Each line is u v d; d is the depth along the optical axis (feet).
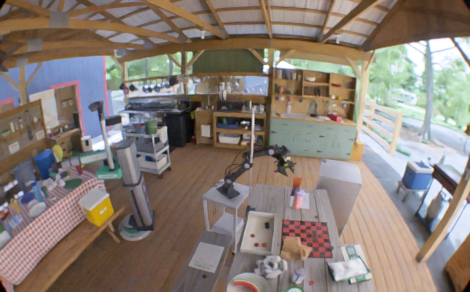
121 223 6.714
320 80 12.941
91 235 4.361
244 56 14.411
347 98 12.835
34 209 3.382
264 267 2.944
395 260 4.366
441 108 82.429
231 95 15.112
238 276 2.881
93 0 7.312
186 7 10.409
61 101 18.264
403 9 4.945
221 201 5.306
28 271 1.947
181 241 6.446
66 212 4.361
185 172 11.571
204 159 13.371
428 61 14.910
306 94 12.968
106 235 6.045
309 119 12.450
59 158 7.028
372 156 13.631
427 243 3.644
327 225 4.061
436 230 3.378
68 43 6.945
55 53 8.296
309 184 10.240
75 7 7.078
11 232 2.060
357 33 10.349
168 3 5.869
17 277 1.384
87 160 4.965
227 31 14.002
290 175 11.272
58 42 6.178
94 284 3.752
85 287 3.482
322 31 11.007
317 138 12.758
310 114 13.574
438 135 22.002
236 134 15.835
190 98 15.982
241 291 2.602
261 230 4.085
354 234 6.276
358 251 3.921
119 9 9.351
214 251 4.572
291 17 10.818
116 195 8.767
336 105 13.277
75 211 4.774
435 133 23.274
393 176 10.255
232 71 15.079
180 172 11.548
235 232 5.416
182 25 12.944
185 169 11.935
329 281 2.578
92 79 16.252
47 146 9.222
